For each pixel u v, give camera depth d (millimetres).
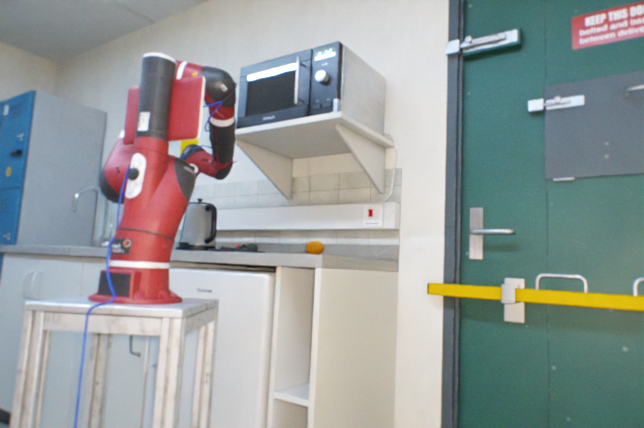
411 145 1748
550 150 1493
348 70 1586
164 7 2642
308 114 1579
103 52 3122
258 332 1399
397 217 1712
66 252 2061
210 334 1209
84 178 2854
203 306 1095
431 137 1707
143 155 1095
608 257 1373
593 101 1441
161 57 1131
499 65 1629
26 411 911
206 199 2346
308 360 1522
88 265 1987
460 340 1584
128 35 2972
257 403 1369
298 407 1471
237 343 1441
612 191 1389
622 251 1356
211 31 2504
